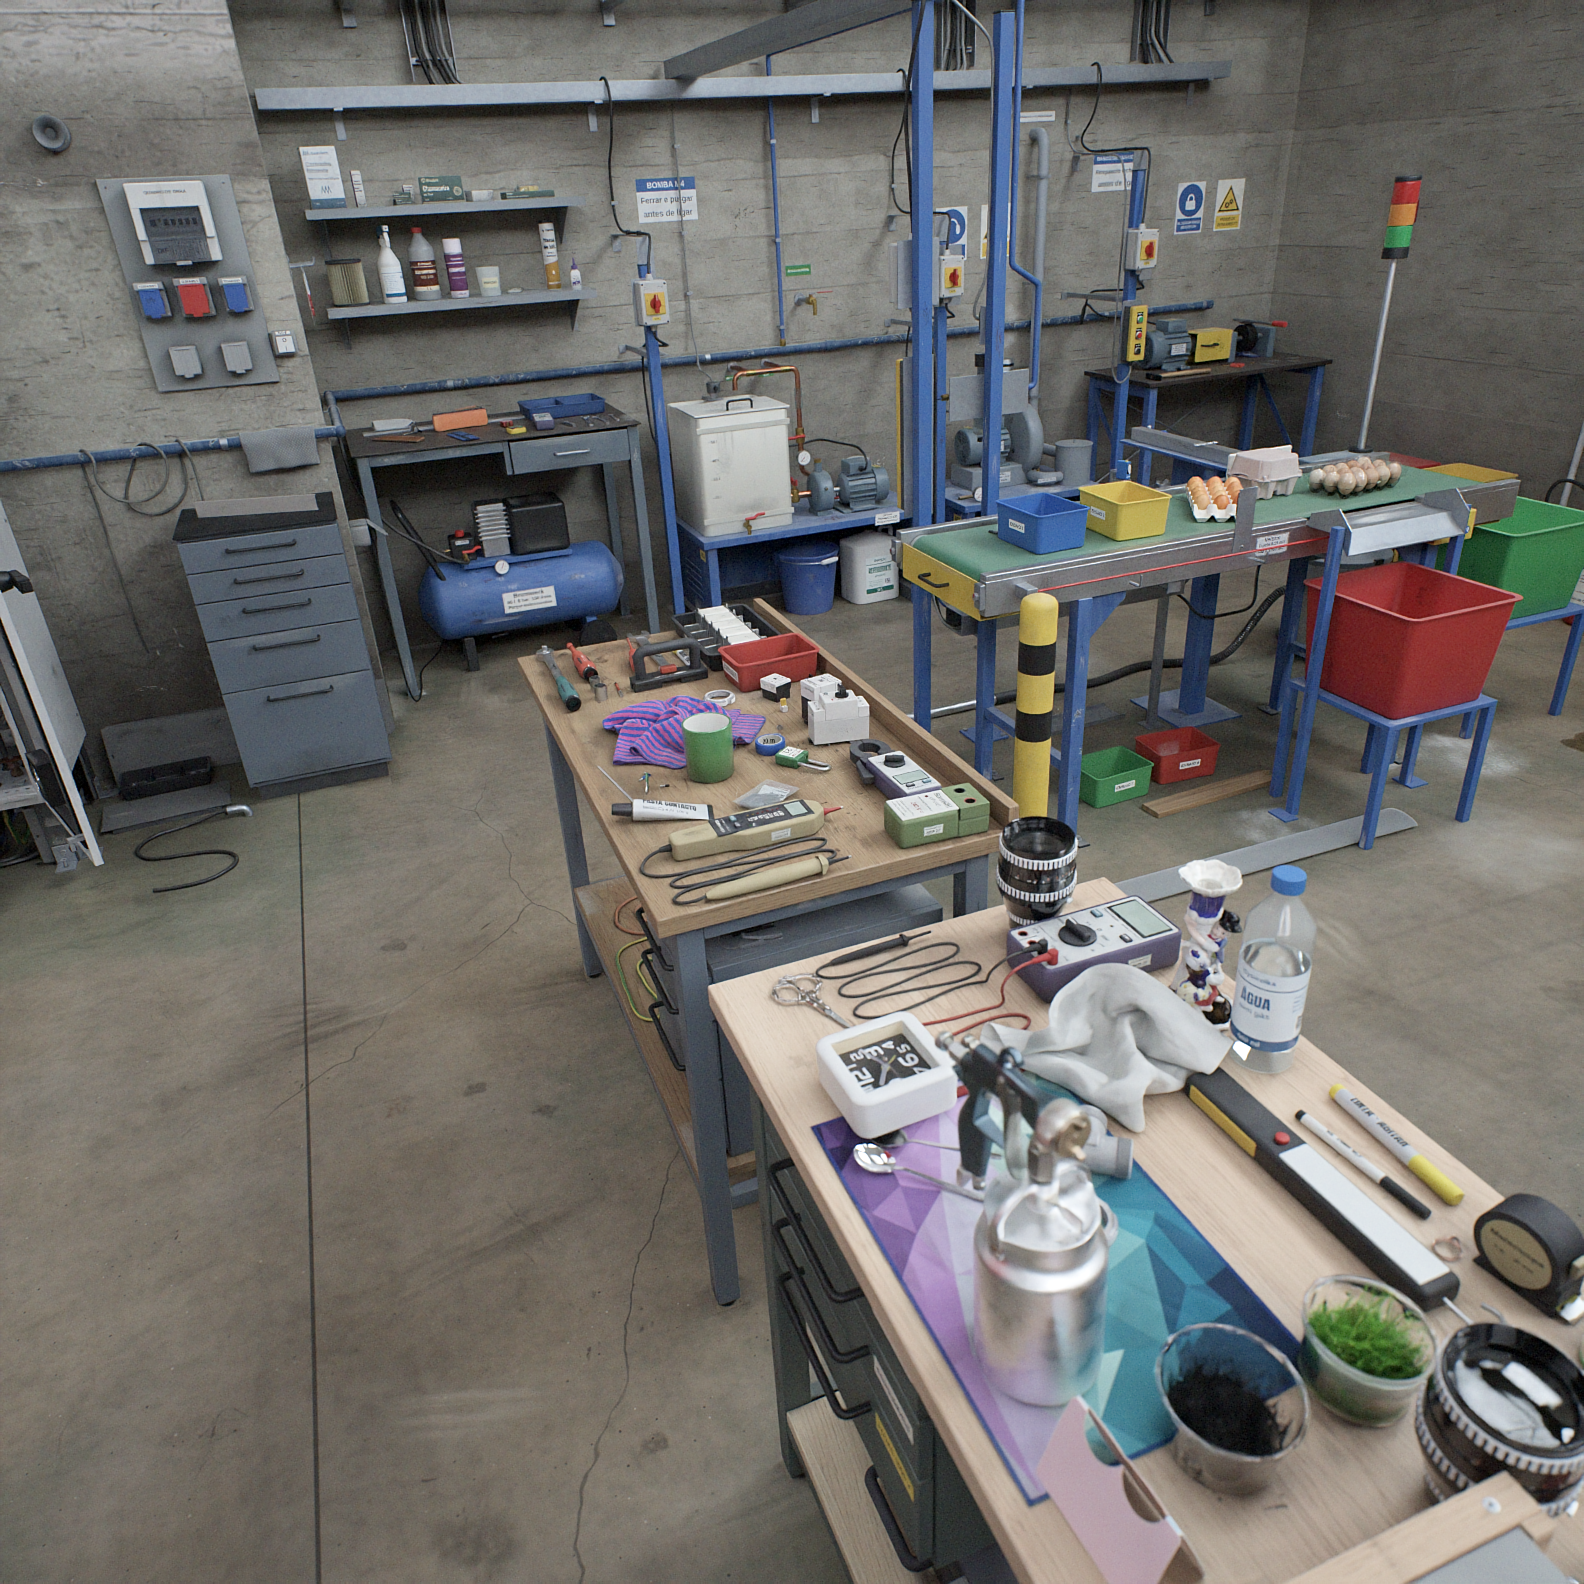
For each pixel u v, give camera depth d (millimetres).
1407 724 2978
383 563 4220
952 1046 872
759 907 1599
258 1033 2670
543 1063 2524
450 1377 1865
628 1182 2209
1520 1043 2428
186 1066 2581
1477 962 2673
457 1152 2302
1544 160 4452
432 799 3674
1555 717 3781
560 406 4494
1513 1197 947
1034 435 5180
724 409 4564
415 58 4119
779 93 4487
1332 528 2947
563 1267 2042
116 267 3376
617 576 4707
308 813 3632
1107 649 4518
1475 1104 2280
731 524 4694
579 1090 2442
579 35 4288
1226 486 3268
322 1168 2284
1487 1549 665
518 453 4221
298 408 3688
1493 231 4690
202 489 3683
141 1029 2707
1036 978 1285
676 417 4707
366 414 4539
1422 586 3190
